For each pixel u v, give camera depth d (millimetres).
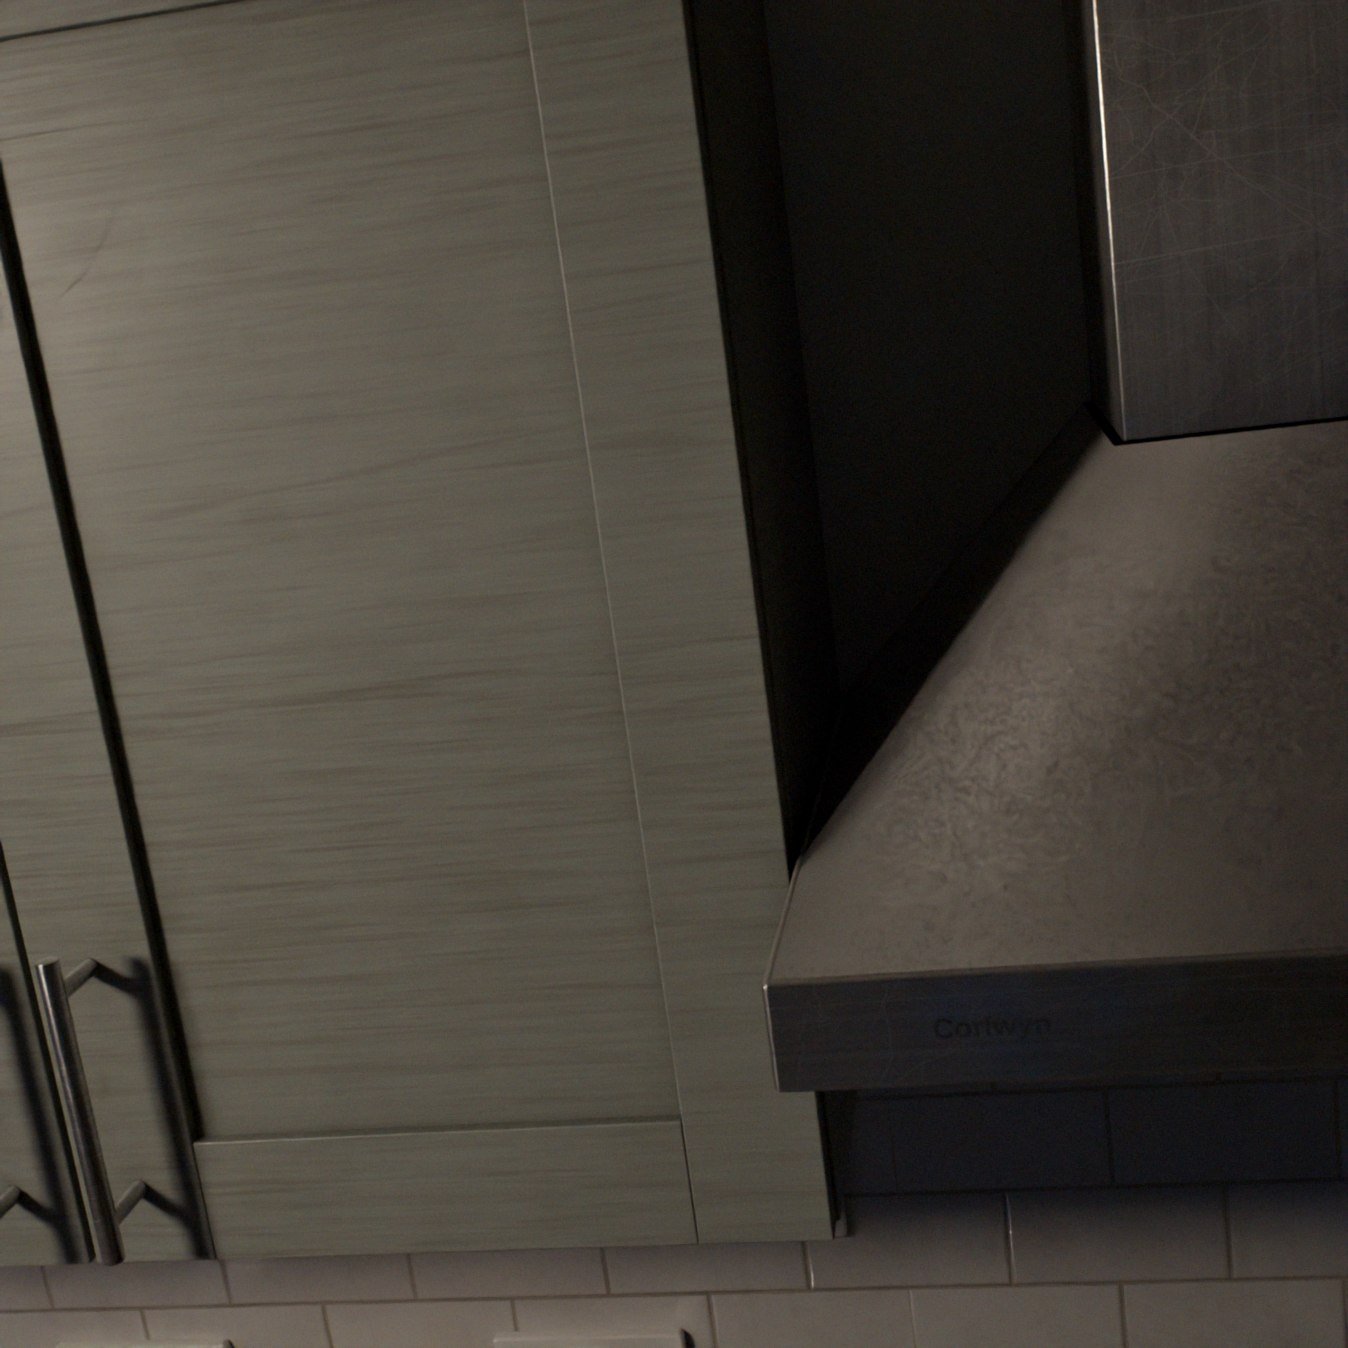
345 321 817
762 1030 866
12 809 899
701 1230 899
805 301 1106
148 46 799
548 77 767
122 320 833
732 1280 1280
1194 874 698
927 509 1127
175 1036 925
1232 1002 674
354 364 821
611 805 857
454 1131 907
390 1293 1328
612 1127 892
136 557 862
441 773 866
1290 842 699
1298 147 820
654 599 819
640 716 835
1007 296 1087
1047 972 683
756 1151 883
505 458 821
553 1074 898
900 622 1148
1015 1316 1252
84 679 874
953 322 1095
